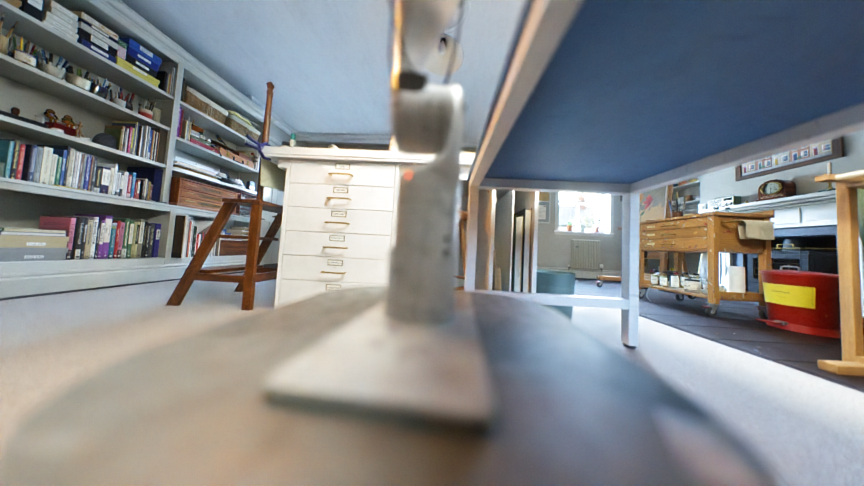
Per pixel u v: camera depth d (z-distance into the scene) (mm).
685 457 108
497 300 436
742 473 101
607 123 528
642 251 2130
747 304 2107
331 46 2057
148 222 1873
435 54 1729
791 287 1309
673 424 129
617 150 658
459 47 1609
